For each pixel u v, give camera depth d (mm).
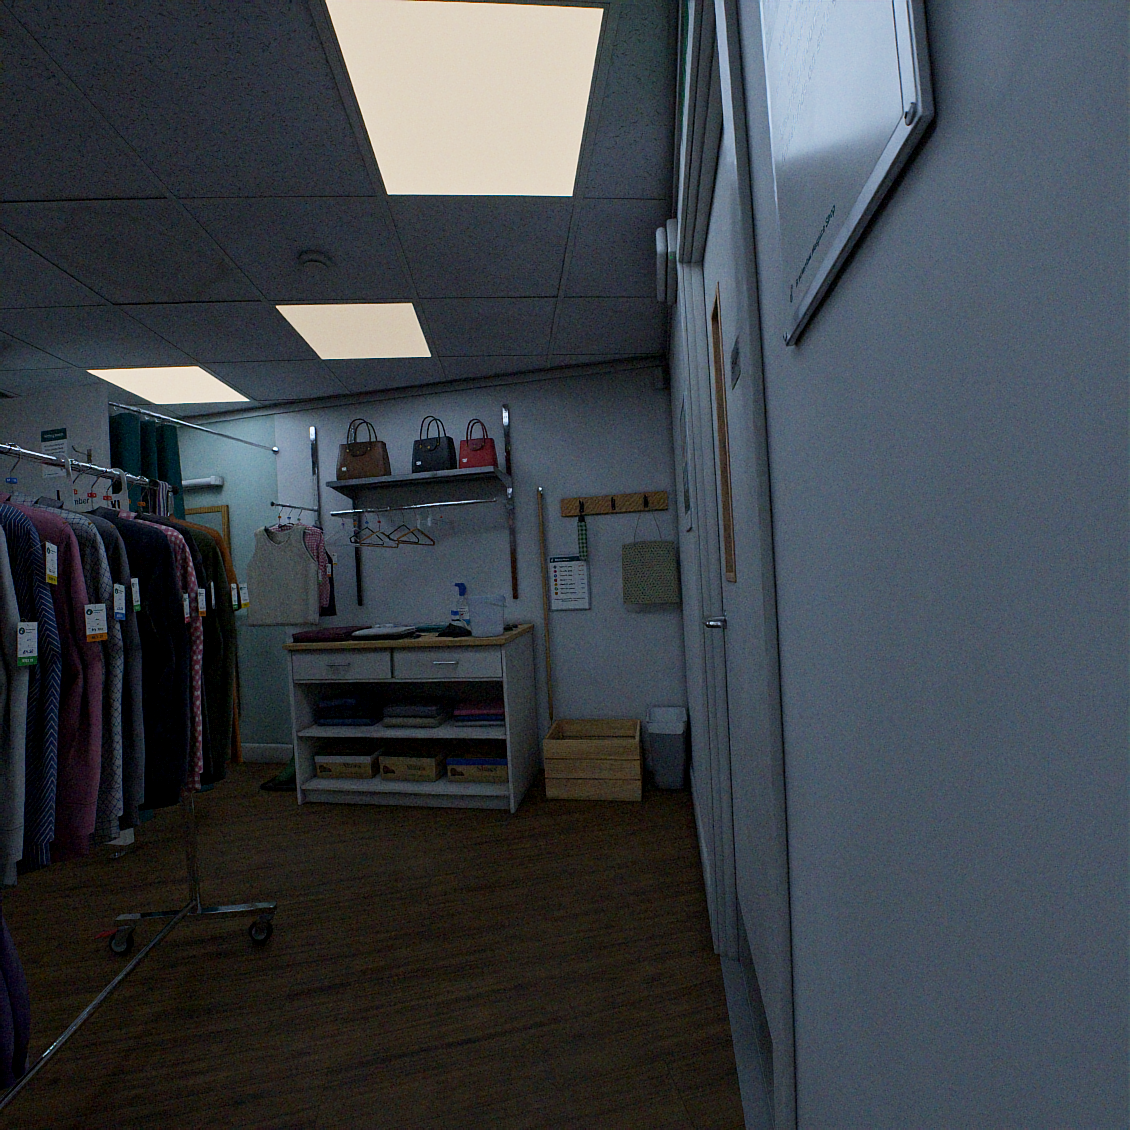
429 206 1613
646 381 2925
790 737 524
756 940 1157
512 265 1955
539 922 1709
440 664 2563
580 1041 1259
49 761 916
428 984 1465
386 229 1708
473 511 3118
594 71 1184
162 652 1298
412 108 1255
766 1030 1060
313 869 2091
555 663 3039
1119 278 130
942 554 225
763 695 583
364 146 1361
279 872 2078
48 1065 1229
